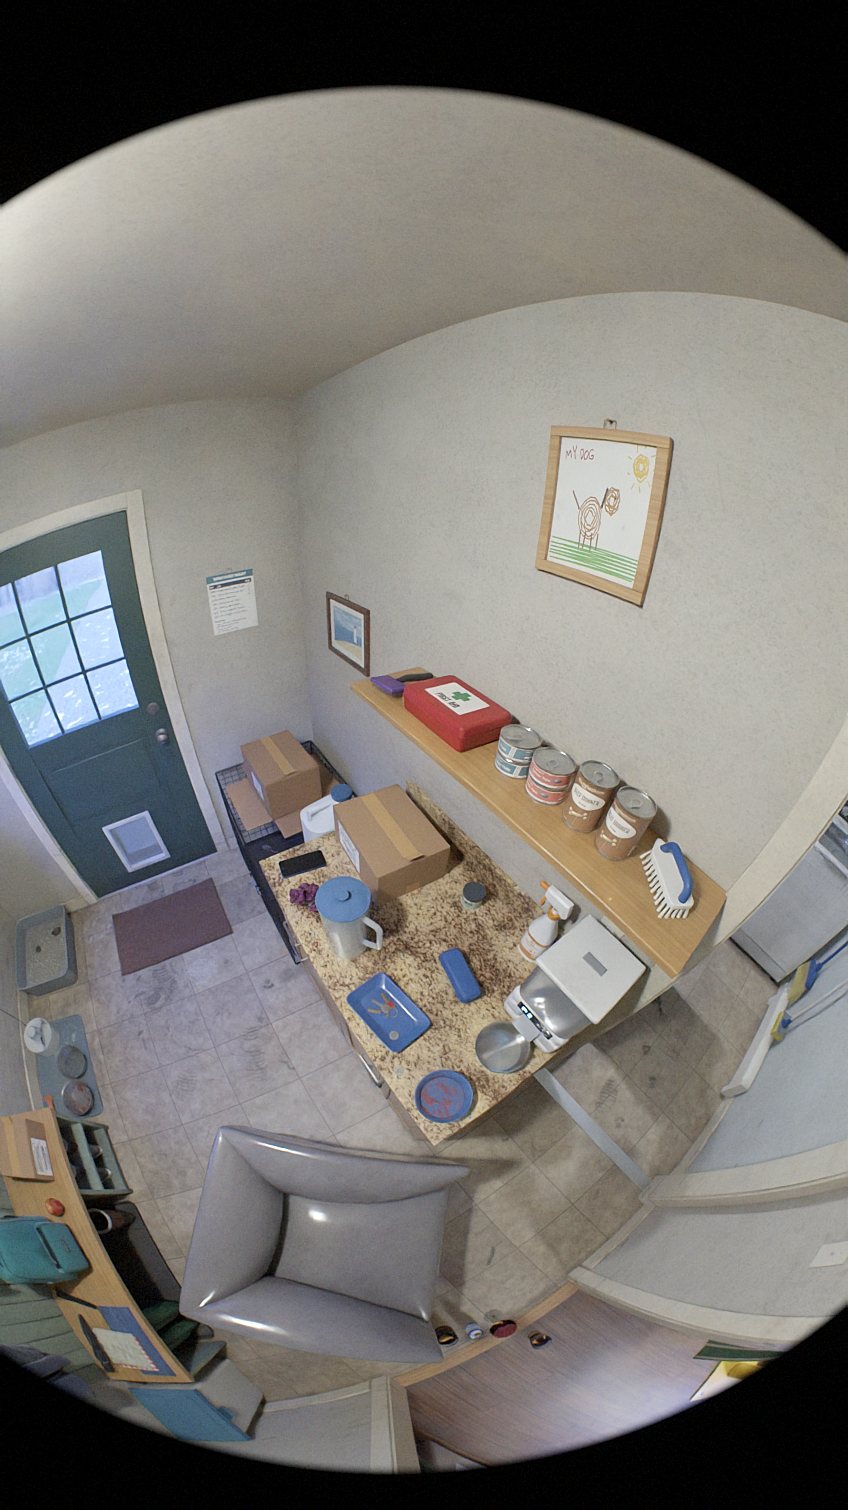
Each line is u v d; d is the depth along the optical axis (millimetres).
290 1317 325
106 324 274
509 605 816
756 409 226
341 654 1593
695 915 527
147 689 1619
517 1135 1227
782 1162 402
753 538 346
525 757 755
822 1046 739
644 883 585
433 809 1369
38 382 361
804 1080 690
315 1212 711
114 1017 1503
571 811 673
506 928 1119
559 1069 1455
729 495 344
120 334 335
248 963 1862
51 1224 361
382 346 677
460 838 1282
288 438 1282
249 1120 1249
